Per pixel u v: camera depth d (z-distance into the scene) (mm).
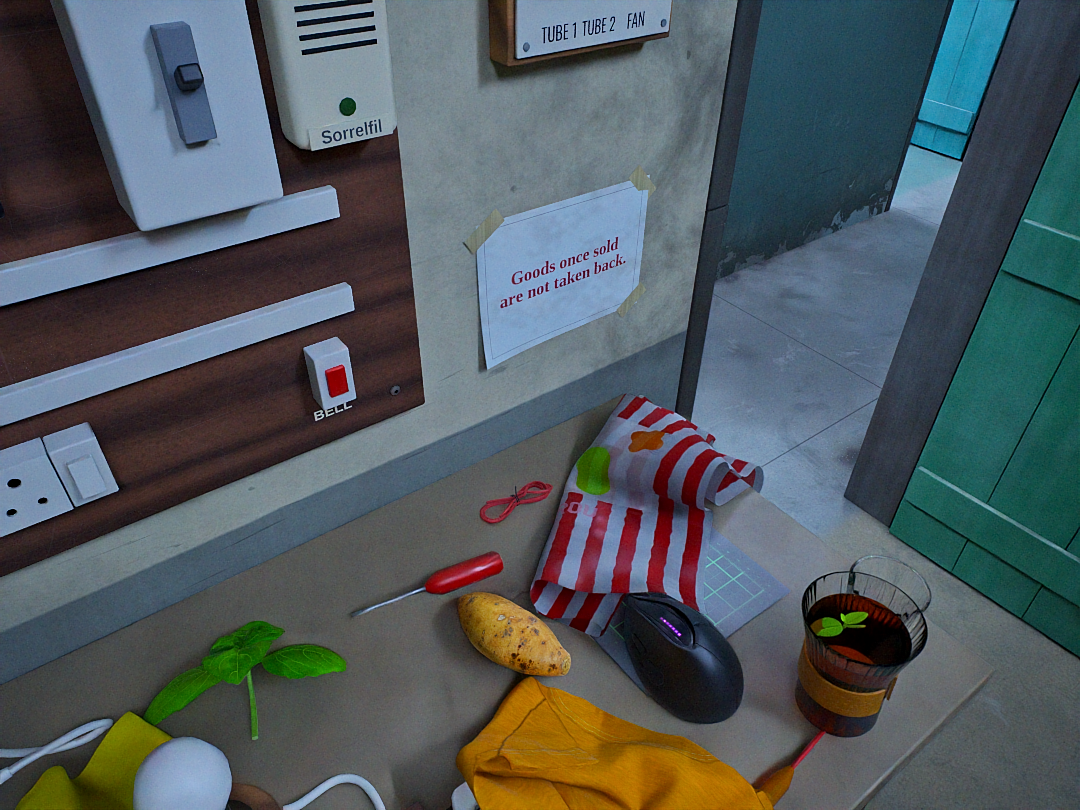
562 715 618
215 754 478
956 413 1653
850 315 2739
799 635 686
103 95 414
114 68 411
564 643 676
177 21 417
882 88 2936
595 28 625
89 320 517
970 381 1601
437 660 662
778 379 2434
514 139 672
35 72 432
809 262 3046
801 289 2879
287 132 515
